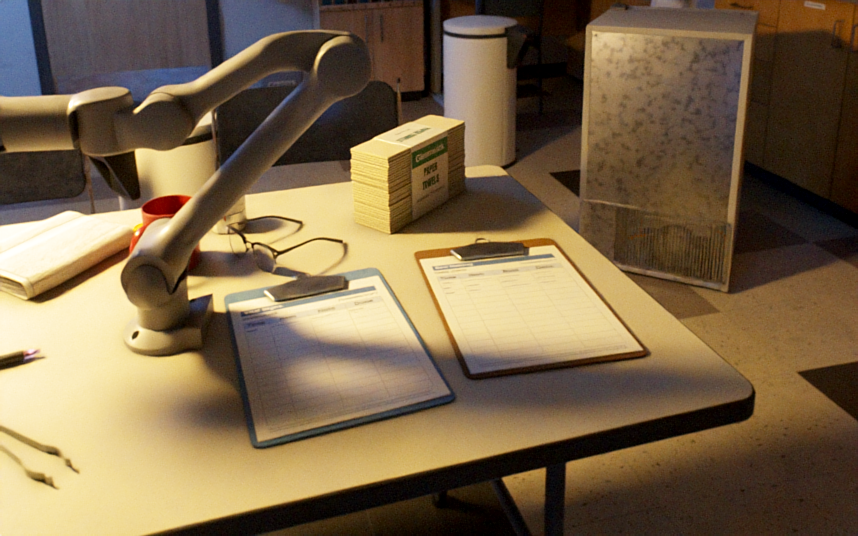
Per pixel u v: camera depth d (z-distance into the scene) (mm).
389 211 1216
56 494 713
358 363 887
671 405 808
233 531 682
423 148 1264
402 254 1157
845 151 2737
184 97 876
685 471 1683
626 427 779
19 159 1804
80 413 822
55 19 4318
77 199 3302
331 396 831
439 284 1058
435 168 1302
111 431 792
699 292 2413
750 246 2706
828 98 2792
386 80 4543
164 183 2021
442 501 1594
